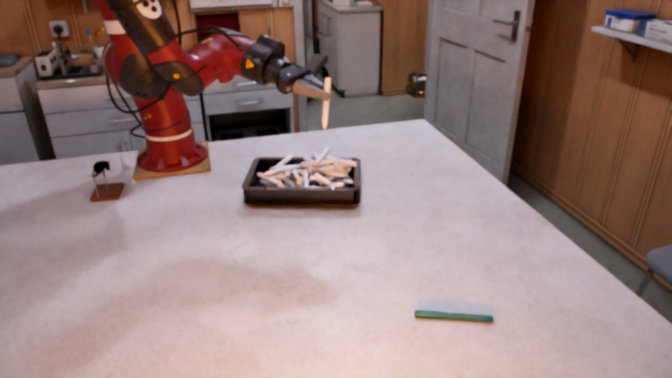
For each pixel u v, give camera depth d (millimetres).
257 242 1165
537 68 3005
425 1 4565
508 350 860
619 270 2402
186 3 2895
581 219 2779
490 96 2879
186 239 1181
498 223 1220
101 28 2842
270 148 1647
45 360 855
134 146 2700
